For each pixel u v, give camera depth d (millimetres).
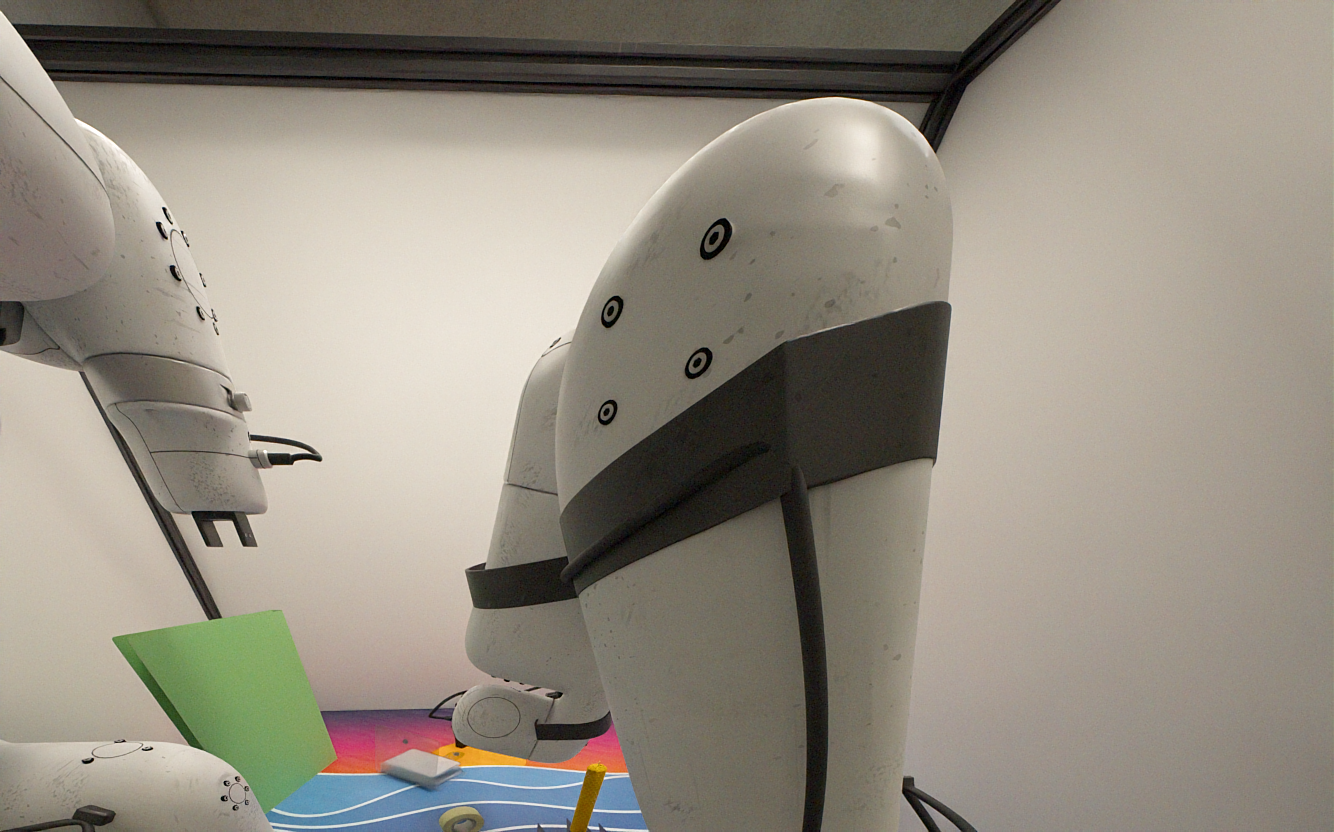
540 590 221
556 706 319
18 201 130
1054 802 355
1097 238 317
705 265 71
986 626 395
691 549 93
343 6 1049
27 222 135
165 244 188
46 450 460
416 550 687
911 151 63
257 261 458
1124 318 306
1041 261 347
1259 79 252
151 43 359
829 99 64
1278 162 248
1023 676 371
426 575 718
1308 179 239
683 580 98
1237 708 270
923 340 68
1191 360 280
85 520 504
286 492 619
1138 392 302
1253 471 260
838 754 106
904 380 70
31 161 127
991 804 398
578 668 255
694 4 1052
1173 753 295
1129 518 309
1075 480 334
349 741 777
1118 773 320
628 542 100
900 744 105
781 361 69
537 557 208
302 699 587
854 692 97
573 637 242
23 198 131
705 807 134
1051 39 335
